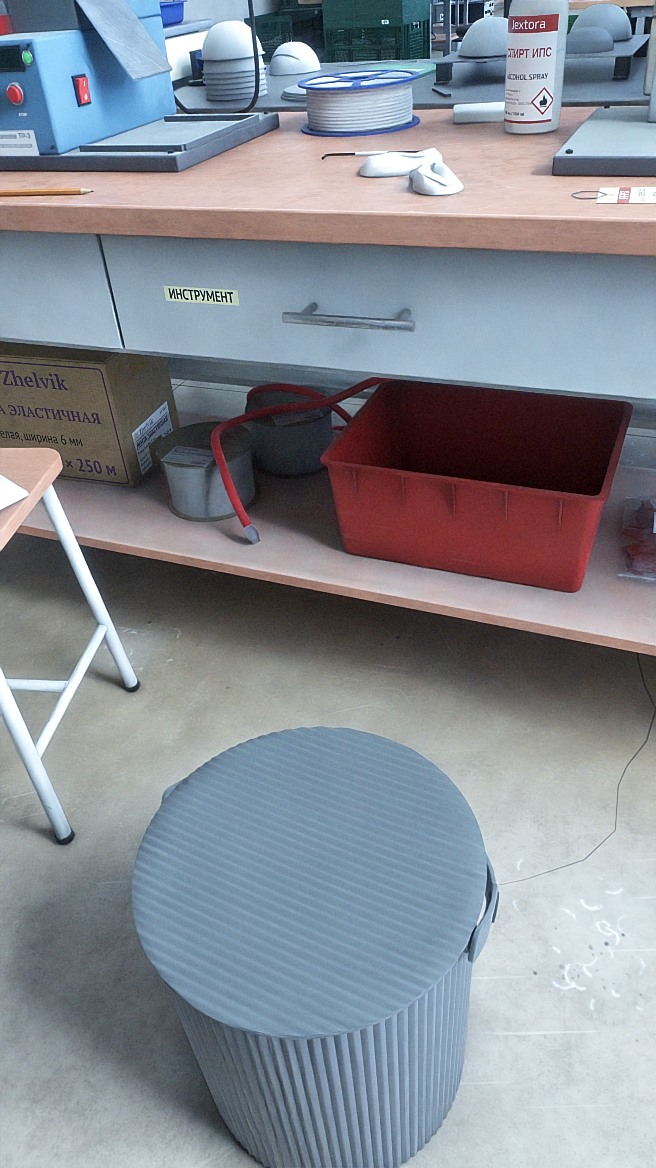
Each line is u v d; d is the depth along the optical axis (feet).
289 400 5.017
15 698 4.791
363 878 2.426
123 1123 2.992
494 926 3.484
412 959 2.218
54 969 3.474
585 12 5.097
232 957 2.258
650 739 4.214
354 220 2.778
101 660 4.999
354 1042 2.166
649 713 4.352
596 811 3.897
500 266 2.783
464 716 4.430
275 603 5.313
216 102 5.073
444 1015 2.406
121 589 5.552
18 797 4.214
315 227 2.843
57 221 3.216
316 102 3.880
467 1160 2.825
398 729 4.391
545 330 2.849
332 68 6.041
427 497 3.867
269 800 2.674
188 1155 2.897
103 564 5.799
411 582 4.082
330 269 3.015
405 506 3.948
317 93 3.845
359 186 3.046
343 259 2.974
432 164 2.924
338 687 4.672
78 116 3.685
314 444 4.906
